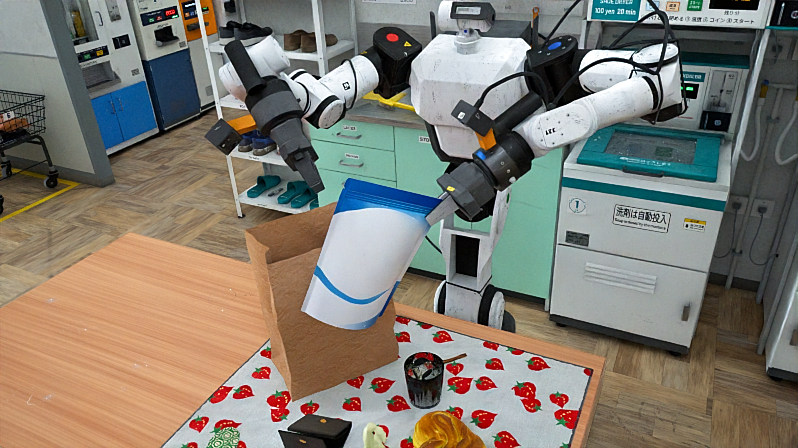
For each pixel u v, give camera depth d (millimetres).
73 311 1611
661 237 2234
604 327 2530
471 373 1344
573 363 1359
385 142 2714
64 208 3908
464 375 1339
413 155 2680
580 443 1167
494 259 2744
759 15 1919
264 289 1264
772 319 2372
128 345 1479
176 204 3889
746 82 2363
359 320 1067
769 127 2460
